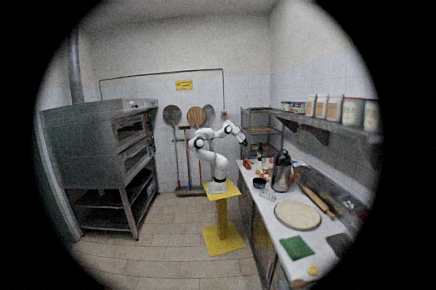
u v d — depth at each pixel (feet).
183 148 8.998
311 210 3.380
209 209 7.990
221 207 5.593
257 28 7.304
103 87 8.022
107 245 5.840
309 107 4.059
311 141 4.970
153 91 8.131
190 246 5.877
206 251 5.618
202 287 4.306
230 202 8.438
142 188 7.172
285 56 6.141
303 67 5.019
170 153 9.076
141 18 6.889
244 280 4.432
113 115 4.672
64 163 5.107
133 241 6.118
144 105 6.298
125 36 7.339
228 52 7.637
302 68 5.087
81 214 6.473
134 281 4.437
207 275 4.696
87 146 4.935
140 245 5.929
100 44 7.397
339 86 3.555
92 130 4.789
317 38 4.061
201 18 7.176
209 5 6.341
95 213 6.886
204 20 7.204
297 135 5.808
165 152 9.057
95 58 7.589
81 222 6.224
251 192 4.391
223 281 4.463
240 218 7.219
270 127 8.008
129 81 7.970
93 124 4.736
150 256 5.440
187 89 8.106
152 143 8.369
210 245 5.833
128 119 5.896
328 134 4.129
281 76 6.711
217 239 6.096
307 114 4.193
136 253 5.550
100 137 4.855
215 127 8.678
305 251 2.408
